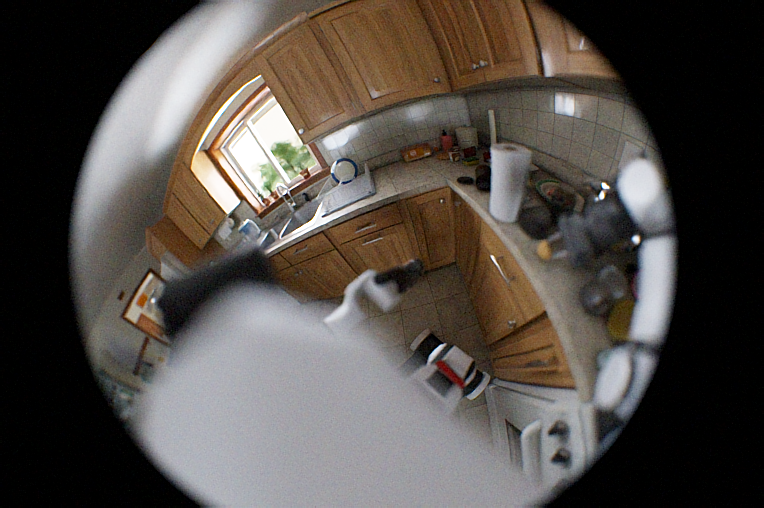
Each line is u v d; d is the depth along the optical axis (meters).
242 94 0.516
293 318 0.058
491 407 0.422
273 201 1.324
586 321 0.108
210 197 0.848
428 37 0.267
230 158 0.972
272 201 1.380
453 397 0.250
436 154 0.984
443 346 0.495
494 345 0.629
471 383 0.557
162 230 0.723
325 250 1.050
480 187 0.497
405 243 1.044
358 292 0.436
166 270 0.817
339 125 0.717
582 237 0.116
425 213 0.901
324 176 1.210
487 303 0.667
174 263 0.874
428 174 0.782
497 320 0.560
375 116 0.869
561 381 0.116
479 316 0.827
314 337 0.053
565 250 0.167
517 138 0.503
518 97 0.310
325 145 1.013
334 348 0.052
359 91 0.545
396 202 0.840
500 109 0.481
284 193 1.257
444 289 1.241
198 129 0.425
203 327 0.070
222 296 0.095
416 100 0.702
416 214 0.902
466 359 0.415
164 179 0.597
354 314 0.374
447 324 1.038
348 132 0.954
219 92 0.315
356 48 0.339
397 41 0.304
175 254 0.890
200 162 0.688
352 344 0.057
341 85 0.508
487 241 0.540
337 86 0.510
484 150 0.789
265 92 0.590
